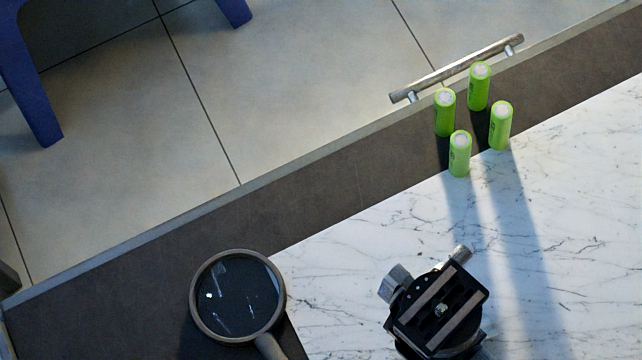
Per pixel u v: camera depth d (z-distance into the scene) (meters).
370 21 1.906
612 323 0.860
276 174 0.937
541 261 0.885
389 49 1.880
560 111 0.941
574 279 0.877
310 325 0.875
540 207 0.904
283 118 1.838
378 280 0.887
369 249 0.898
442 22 1.896
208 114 1.850
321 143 1.815
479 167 0.923
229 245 0.908
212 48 1.903
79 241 1.768
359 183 0.924
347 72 1.867
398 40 1.887
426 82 1.024
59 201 1.800
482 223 0.902
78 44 1.924
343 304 0.880
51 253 1.762
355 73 1.865
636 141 0.923
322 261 0.896
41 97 1.730
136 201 1.791
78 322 0.888
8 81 1.653
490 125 0.896
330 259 0.897
